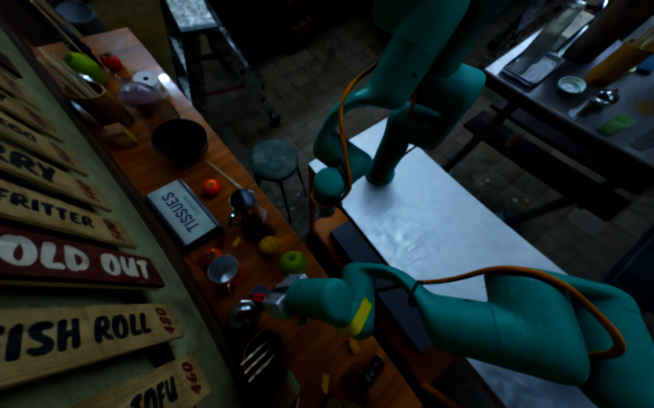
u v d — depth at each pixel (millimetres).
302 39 2491
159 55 2397
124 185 767
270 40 2441
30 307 305
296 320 730
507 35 2564
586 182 1343
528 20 2369
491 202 1990
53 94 875
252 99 2292
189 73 1575
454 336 369
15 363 232
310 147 2123
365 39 2691
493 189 2039
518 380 705
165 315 434
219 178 908
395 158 781
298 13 2449
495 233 866
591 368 373
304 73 2464
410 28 387
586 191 1322
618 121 1061
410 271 795
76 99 834
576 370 324
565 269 1809
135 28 2493
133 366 365
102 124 932
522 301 356
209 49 2483
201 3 1526
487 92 2458
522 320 349
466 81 549
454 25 388
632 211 2010
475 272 404
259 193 893
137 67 1084
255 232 831
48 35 1648
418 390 1472
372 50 2635
